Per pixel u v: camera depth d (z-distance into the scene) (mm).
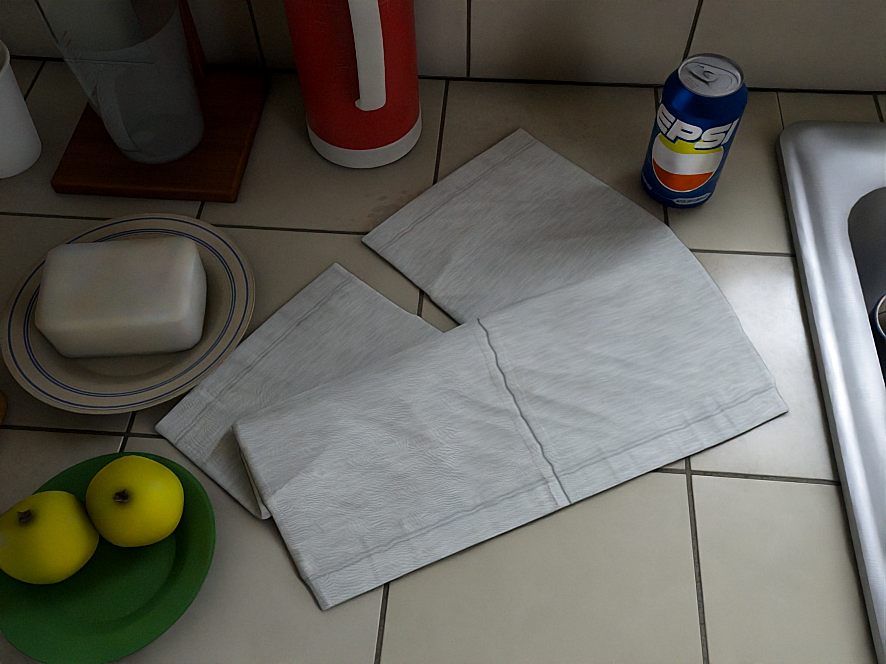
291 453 573
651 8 732
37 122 786
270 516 567
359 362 630
